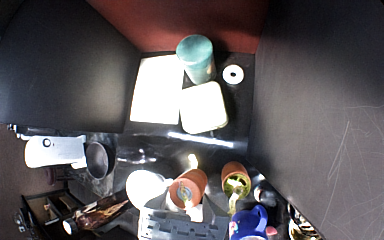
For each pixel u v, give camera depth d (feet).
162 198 0.569
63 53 0.580
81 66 0.734
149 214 0.466
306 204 0.187
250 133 0.951
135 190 1.009
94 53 0.807
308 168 0.216
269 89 0.589
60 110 0.646
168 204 1.090
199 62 0.768
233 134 1.026
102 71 0.921
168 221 0.423
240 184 0.655
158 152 1.162
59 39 0.522
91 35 0.733
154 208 0.468
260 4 0.551
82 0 0.547
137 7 0.703
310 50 0.232
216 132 1.060
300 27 0.263
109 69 0.985
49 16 0.395
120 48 1.040
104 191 1.554
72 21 0.555
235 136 1.020
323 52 0.183
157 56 1.278
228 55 1.100
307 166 0.222
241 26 0.770
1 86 0.253
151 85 1.210
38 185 3.665
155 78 1.210
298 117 0.295
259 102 0.782
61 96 0.639
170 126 1.159
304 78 0.271
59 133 1.976
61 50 0.561
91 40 0.747
